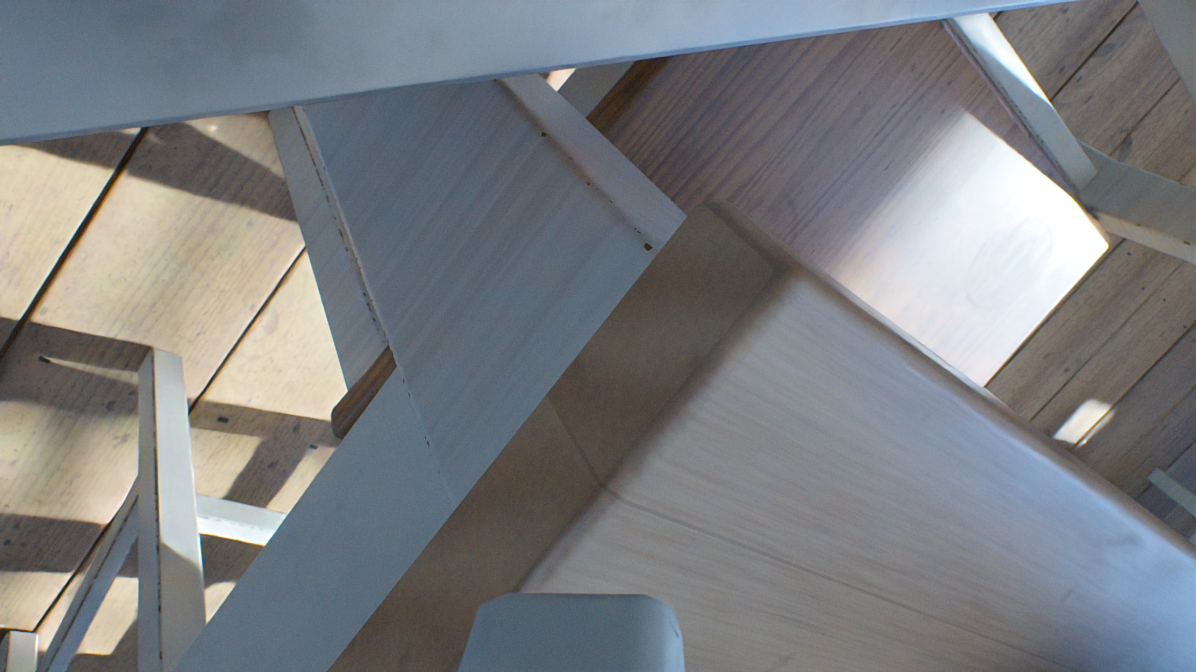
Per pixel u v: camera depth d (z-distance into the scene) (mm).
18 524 950
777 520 166
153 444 787
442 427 217
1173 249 610
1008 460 186
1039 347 1501
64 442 922
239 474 1024
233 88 147
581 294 198
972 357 666
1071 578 227
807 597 184
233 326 928
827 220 540
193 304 899
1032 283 648
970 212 585
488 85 269
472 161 258
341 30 149
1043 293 659
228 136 829
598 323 191
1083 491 206
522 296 214
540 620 89
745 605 177
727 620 177
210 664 269
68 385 893
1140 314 1567
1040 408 1600
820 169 517
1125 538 227
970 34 537
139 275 864
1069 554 220
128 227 837
